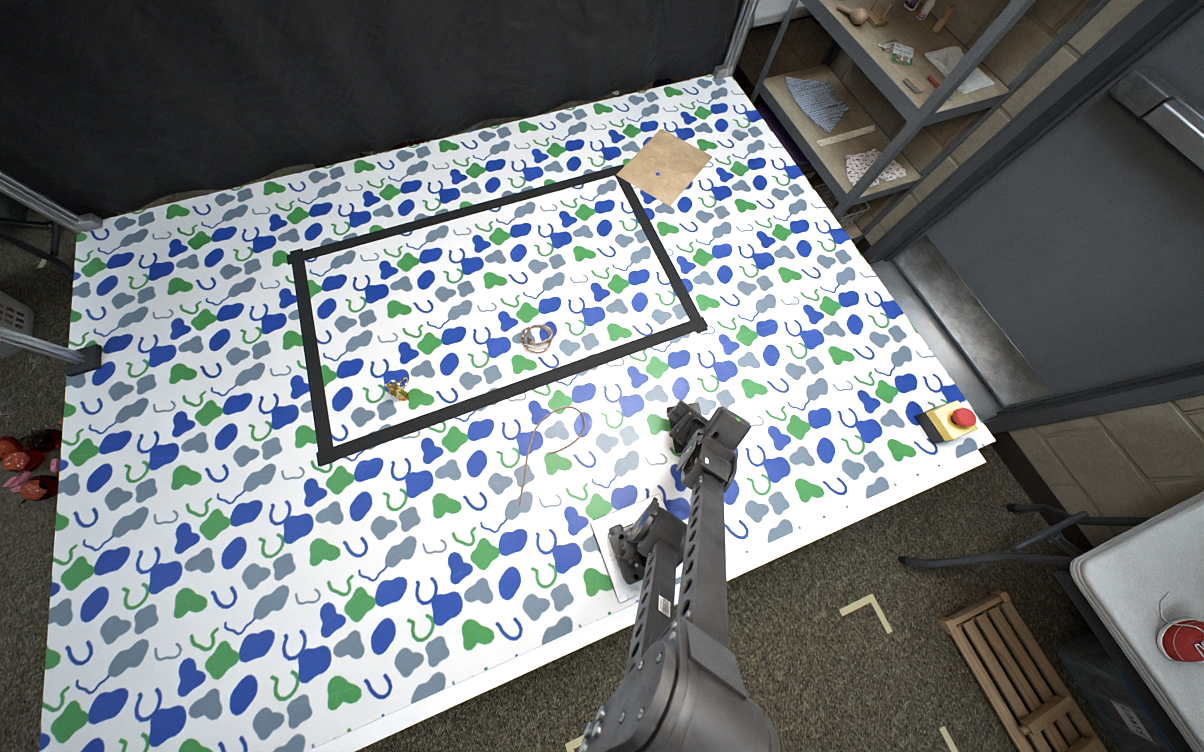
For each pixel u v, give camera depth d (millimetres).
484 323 949
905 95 1343
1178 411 1259
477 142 1152
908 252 2057
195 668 698
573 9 999
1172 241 1257
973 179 1613
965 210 1759
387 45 917
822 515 819
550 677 1465
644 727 235
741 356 939
